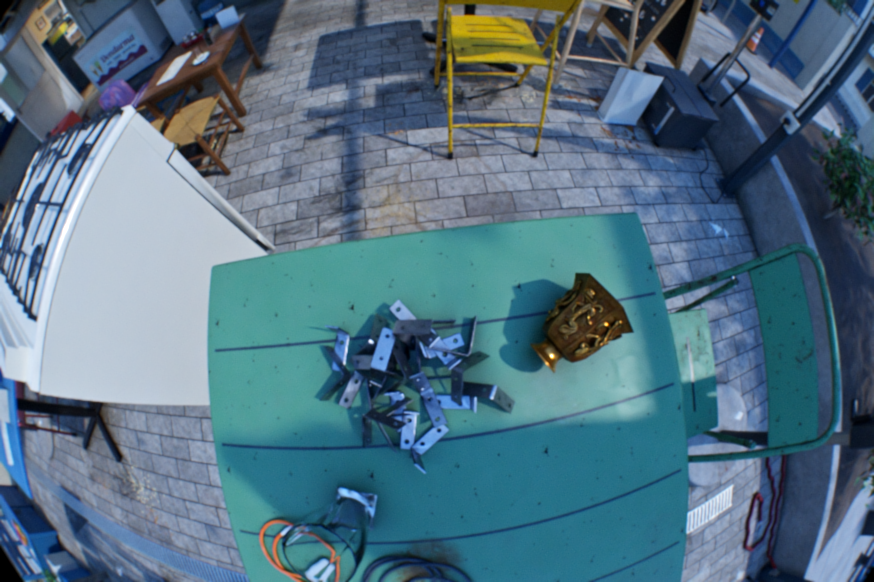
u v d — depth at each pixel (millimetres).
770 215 1114
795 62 2044
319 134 1424
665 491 339
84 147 340
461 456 368
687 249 1255
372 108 1470
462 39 1018
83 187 315
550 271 438
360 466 362
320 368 399
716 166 1427
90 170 323
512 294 429
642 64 1693
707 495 912
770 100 1311
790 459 864
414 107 1468
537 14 1452
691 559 807
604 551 316
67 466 810
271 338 409
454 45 1003
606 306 333
